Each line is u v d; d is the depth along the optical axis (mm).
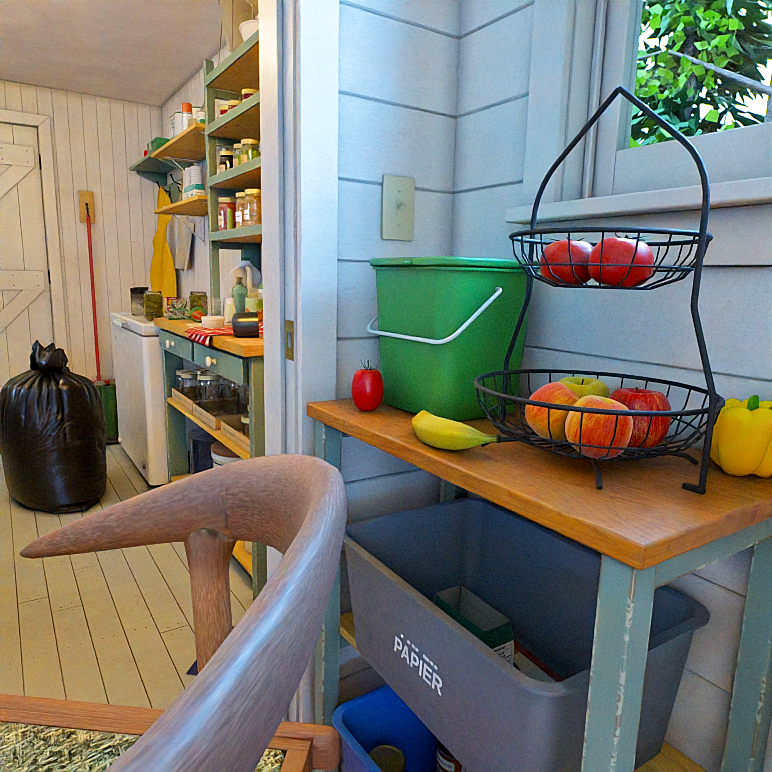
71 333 4321
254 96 2251
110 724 772
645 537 505
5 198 3985
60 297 4229
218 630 746
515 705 650
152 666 1675
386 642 898
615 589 528
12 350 4150
